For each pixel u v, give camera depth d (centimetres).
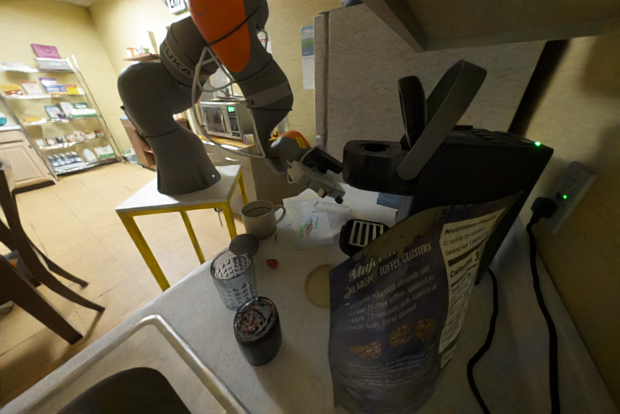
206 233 198.1
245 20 42.0
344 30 68.4
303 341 33.2
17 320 125.5
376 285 16.3
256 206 59.5
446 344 22.7
